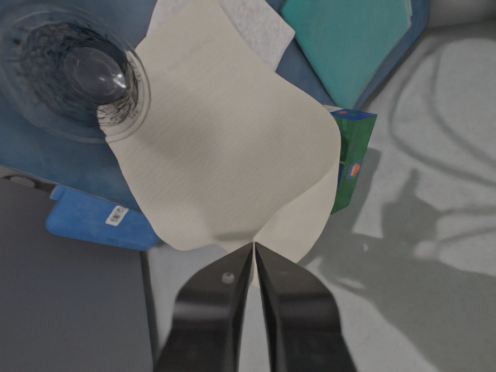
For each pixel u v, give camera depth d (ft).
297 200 0.444
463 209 0.880
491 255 0.777
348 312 0.978
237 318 0.308
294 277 0.255
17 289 1.328
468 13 1.182
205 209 0.634
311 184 0.622
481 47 1.113
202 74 0.639
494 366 0.671
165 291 1.928
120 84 0.629
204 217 0.640
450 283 0.812
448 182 0.952
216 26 0.639
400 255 0.947
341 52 0.976
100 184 0.742
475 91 1.041
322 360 0.174
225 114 0.660
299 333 0.197
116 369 1.325
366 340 0.895
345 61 1.013
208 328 0.204
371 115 0.675
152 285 2.105
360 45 1.015
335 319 0.197
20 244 1.575
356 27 0.950
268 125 0.661
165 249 2.246
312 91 1.029
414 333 0.815
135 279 2.029
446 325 0.772
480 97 1.017
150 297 2.037
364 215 1.119
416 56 1.336
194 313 0.206
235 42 0.664
